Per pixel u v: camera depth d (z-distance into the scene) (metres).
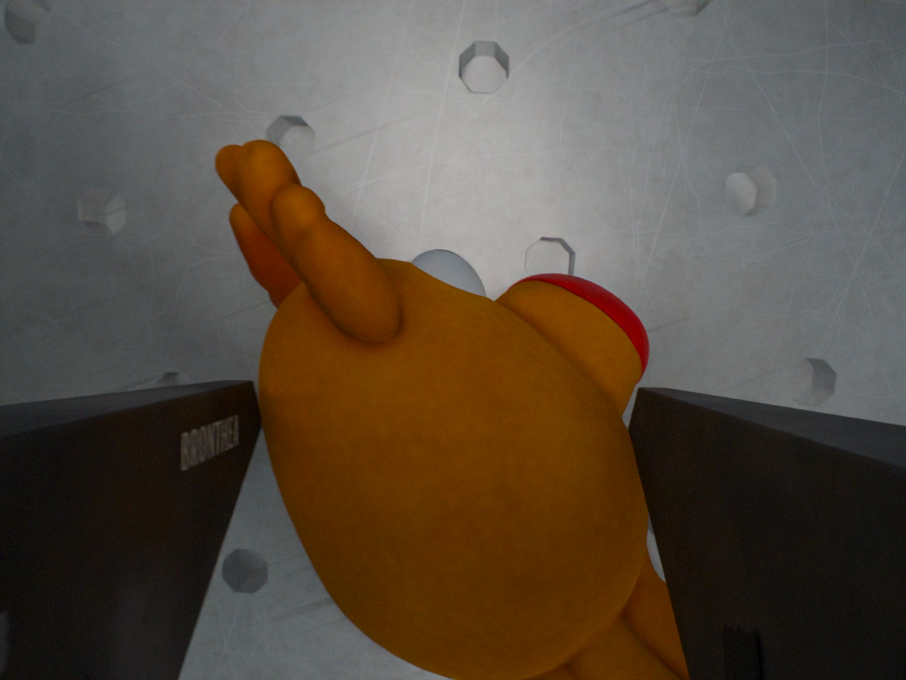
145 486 0.083
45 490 0.063
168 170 0.175
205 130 0.173
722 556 0.083
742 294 0.172
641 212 0.171
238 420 0.117
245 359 0.179
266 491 0.182
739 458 0.079
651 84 0.168
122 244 0.177
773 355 0.173
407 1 0.168
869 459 0.054
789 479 0.067
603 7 0.167
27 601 0.060
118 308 0.179
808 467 0.063
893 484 0.051
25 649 0.060
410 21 0.169
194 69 0.172
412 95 0.170
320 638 0.185
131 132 0.174
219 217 0.175
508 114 0.170
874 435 0.066
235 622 0.186
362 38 0.170
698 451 0.092
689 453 0.096
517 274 0.174
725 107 0.168
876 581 0.053
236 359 0.179
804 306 0.172
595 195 0.171
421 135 0.171
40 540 0.062
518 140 0.170
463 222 0.173
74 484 0.067
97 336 0.180
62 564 0.066
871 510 0.053
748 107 0.167
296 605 0.185
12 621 0.058
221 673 0.188
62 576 0.066
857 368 0.172
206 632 0.187
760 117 0.168
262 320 0.178
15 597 0.059
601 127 0.169
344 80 0.171
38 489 0.062
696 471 0.093
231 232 0.176
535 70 0.169
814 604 0.062
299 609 0.185
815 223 0.169
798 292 0.171
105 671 0.074
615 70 0.168
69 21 0.172
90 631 0.071
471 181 0.172
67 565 0.066
